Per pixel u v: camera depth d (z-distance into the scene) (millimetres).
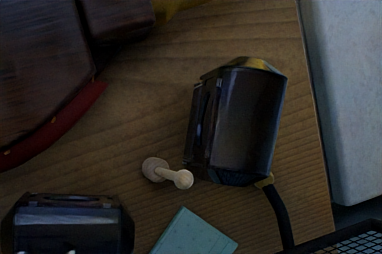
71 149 301
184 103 312
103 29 246
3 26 233
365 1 388
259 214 347
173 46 301
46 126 263
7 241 222
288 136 337
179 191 326
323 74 402
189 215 327
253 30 311
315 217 359
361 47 398
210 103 247
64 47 243
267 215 348
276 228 353
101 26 245
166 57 301
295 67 325
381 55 404
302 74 328
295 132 337
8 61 238
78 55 246
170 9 262
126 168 313
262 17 310
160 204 325
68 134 298
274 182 343
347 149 419
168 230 325
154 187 321
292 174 345
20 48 238
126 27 249
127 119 305
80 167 305
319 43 393
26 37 237
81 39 244
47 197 253
